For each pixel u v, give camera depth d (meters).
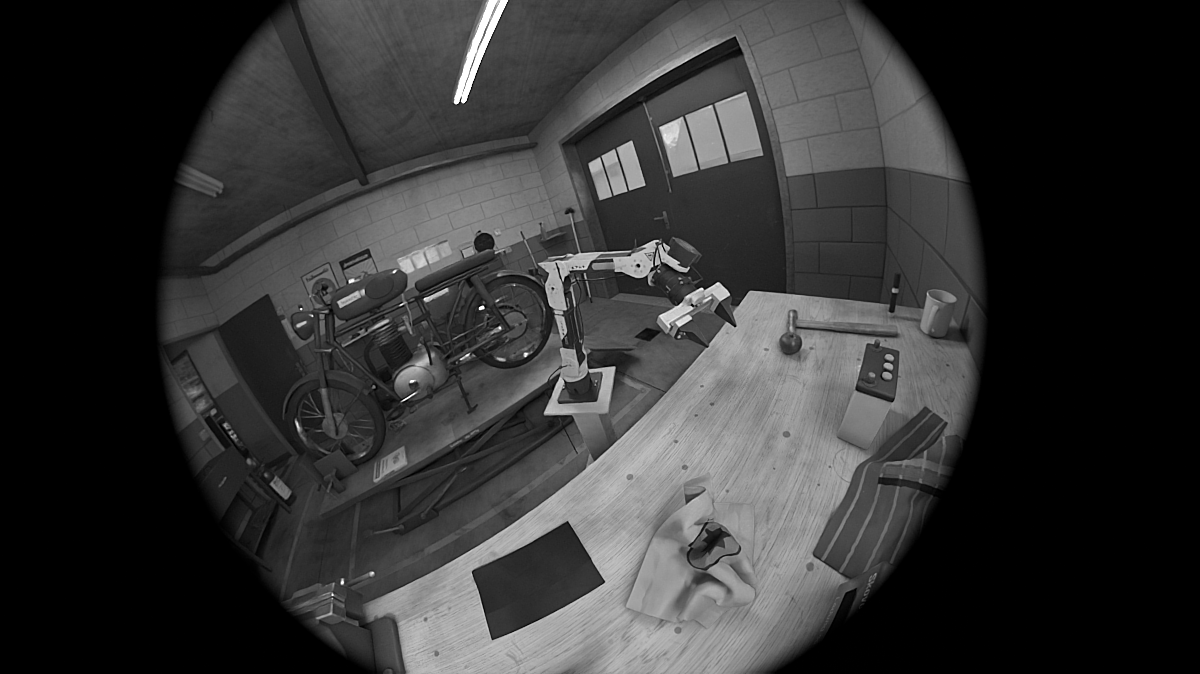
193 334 0.903
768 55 0.926
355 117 1.327
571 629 0.164
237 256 1.391
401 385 1.172
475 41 1.124
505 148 3.147
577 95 2.387
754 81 1.104
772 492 0.242
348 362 2.467
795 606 0.099
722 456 0.337
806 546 0.153
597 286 3.895
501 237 3.514
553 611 0.190
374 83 1.111
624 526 0.290
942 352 0.195
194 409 0.687
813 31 0.613
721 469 0.316
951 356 0.172
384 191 2.520
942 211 0.244
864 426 0.203
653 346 2.251
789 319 0.539
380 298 1.103
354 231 2.381
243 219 1.293
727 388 0.467
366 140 1.715
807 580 0.117
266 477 1.043
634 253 0.521
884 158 0.684
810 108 0.927
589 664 0.119
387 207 2.577
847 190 0.979
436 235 2.995
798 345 0.434
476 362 3.174
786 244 1.504
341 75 0.861
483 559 0.276
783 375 0.422
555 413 0.773
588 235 3.492
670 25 1.255
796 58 0.805
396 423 1.423
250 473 0.883
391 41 0.846
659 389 1.715
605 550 0.262
